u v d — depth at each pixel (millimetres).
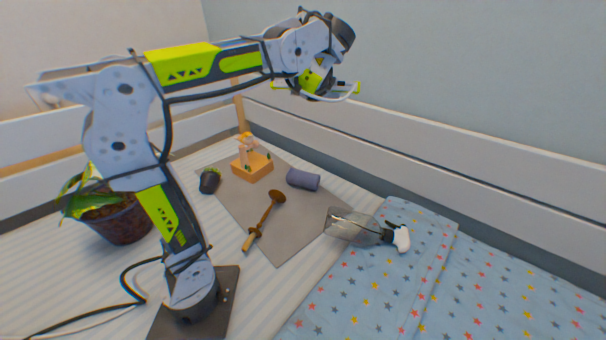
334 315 438
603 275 503
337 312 442
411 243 566
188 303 417
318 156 993
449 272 532
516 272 532
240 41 320
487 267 542
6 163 623
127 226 578
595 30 397
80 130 709
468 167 579
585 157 472
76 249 603
